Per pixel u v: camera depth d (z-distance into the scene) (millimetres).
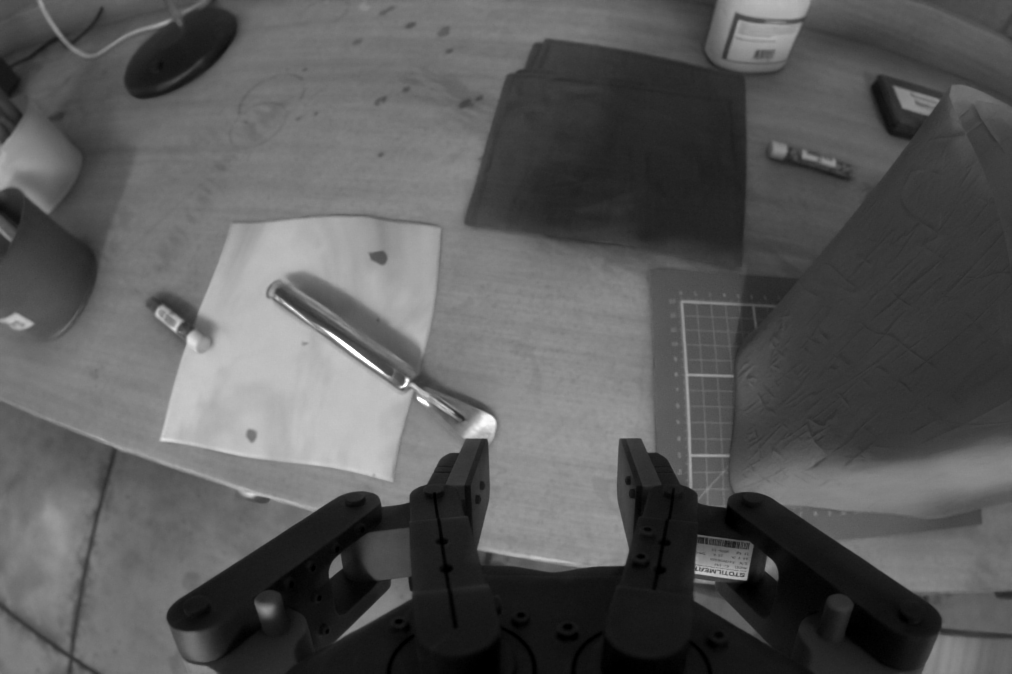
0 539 1126
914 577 258
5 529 1139
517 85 410
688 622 65
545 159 376
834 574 82
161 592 1087
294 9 488
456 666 61
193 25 462
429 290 344
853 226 176
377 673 66
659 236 340
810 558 88
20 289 293
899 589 74
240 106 430
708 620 76
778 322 247
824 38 440
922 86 389
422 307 340
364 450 306
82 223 393
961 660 217
